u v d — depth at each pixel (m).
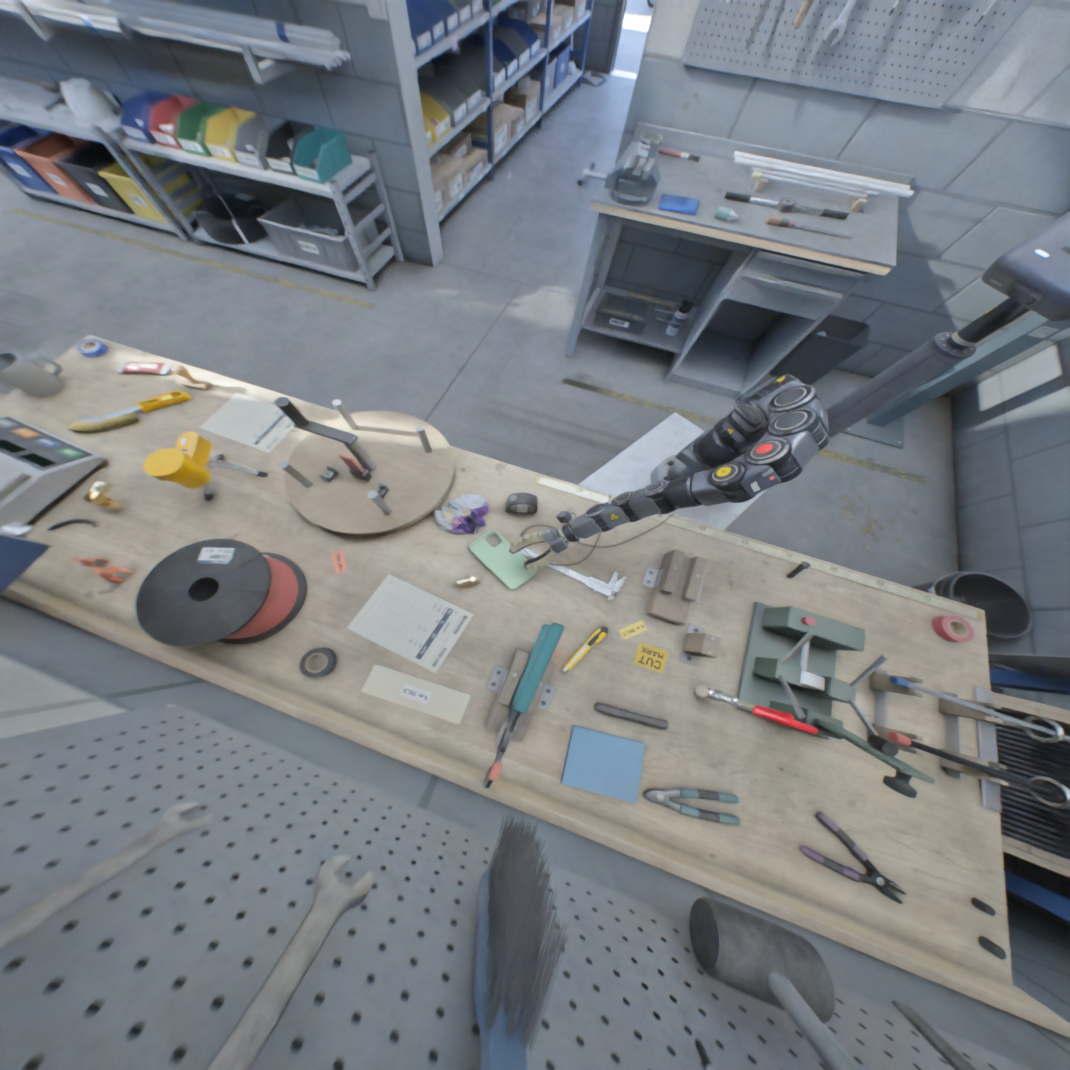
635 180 1.343
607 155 3.254
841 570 0.797
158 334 2.221
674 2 1.256
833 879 0.586
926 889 0.584
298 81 1.821
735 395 2.113
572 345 2.140
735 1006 0.318
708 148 1.544
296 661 0.694
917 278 1.726
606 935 0.347
